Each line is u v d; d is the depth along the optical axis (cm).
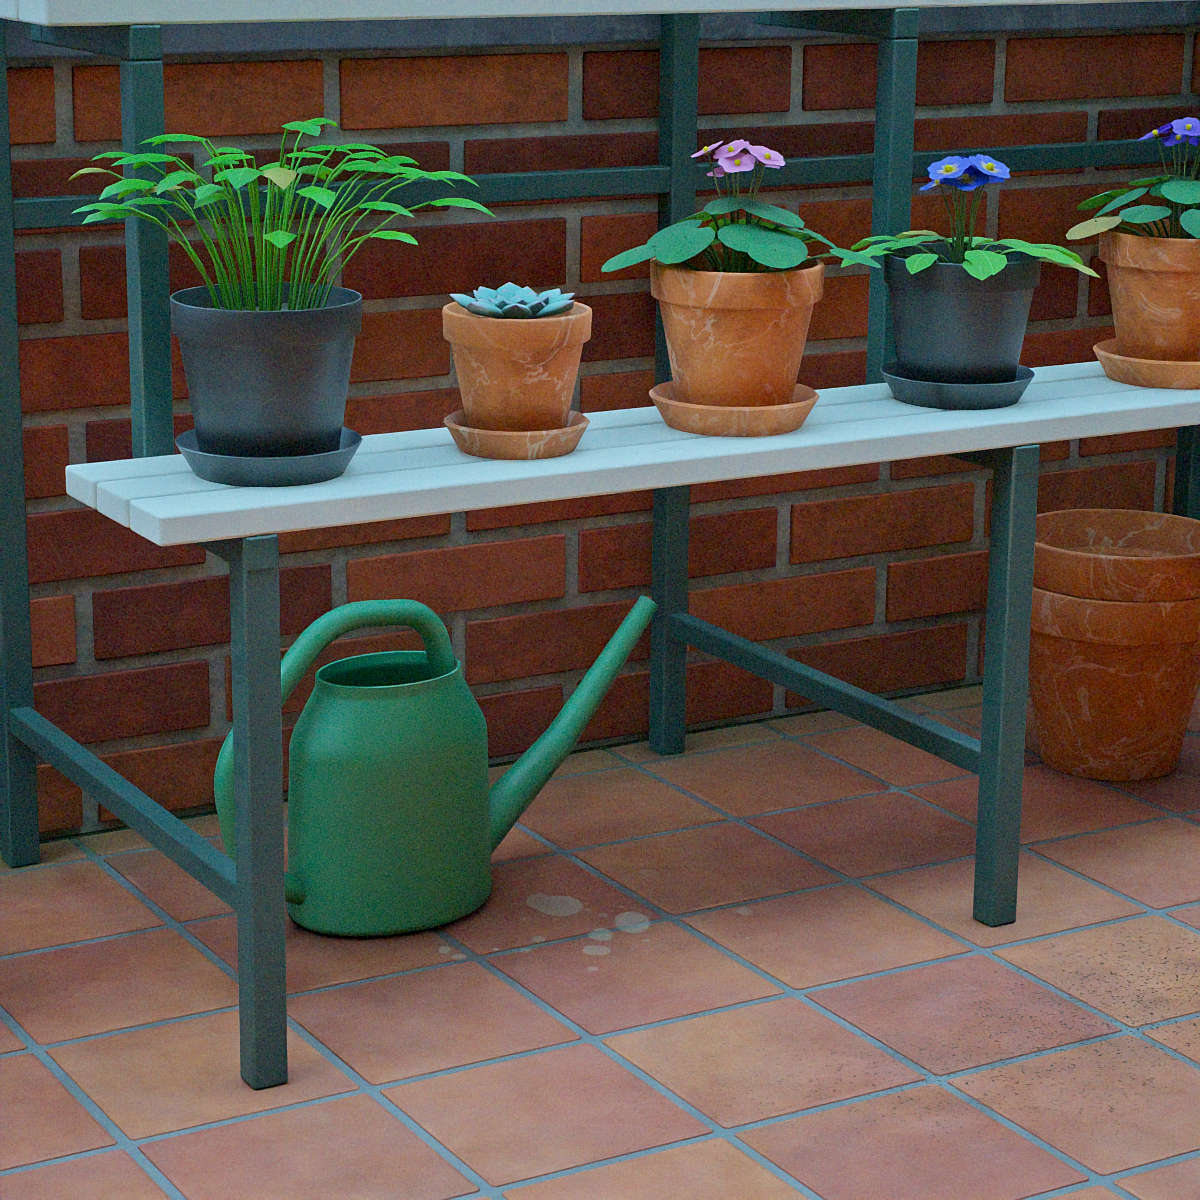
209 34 199.3
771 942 190.6
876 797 220.0
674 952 188.7
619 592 229.2
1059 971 186.4
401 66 208.6
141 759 210.7
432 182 207.5
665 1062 171.7
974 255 184.2
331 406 163.9
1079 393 193.9
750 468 175.0
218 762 184.9
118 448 204.1
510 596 223.5
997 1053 173.6
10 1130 161.8
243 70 202.5
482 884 195.0
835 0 188.3
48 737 193.5
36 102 195.5
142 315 168.6
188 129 201.4
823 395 192.2
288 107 204.8
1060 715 224.3
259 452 162.7
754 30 221.7
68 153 197.8
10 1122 162.8
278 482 162.8
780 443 176.6
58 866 203.3
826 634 240.8
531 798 200.2
